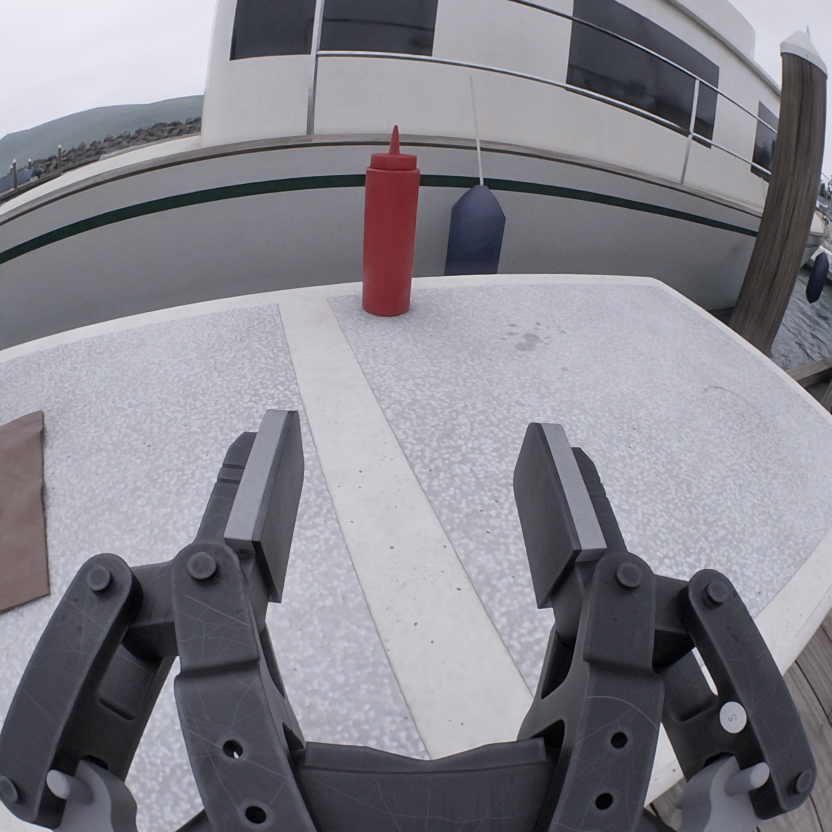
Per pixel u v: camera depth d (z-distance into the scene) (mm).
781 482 321
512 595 236
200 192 1249
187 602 56
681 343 525
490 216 1392
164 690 166
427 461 317
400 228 428
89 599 52
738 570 246
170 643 61
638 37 1646
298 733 59
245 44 1215
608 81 1823
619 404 395
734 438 369
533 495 96
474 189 1397
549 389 403
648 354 484
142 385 359
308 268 1705
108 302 1472
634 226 1937
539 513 91
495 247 1483
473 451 329
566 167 1552
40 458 267
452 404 372
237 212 1372
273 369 392
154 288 1515
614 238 1987
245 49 1231
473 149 1422
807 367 1724
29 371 362
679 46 1720
